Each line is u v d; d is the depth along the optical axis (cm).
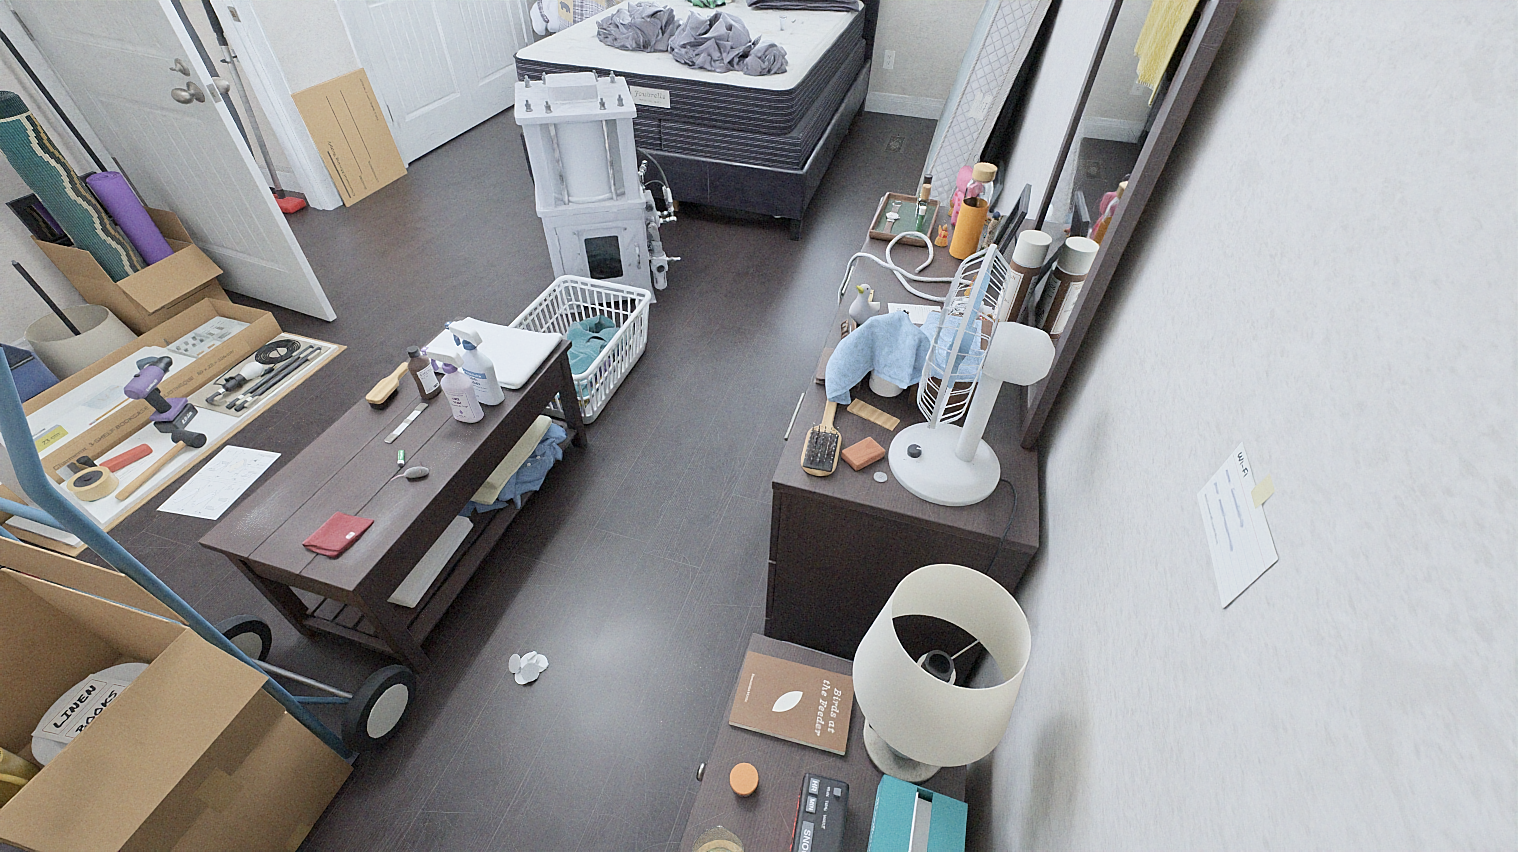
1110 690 71.9
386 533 149.9
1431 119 43.6
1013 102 344.6
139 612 110.1
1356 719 38.3
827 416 125.5
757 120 315.6
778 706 108.7
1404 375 40.6
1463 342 37.0
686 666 175.0
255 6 303.3
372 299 298.9
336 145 351.7
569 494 217.5
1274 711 45.2
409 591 174.0
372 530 150.4
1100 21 174.2
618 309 297.5
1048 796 83.0
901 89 484.1
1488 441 34.1
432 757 157.3
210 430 232.8
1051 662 93.4
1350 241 48.9
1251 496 53.5
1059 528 104.3
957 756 82.0
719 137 326.4
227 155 236.7
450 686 169.9
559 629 182.1
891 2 450.0
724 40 310.7
